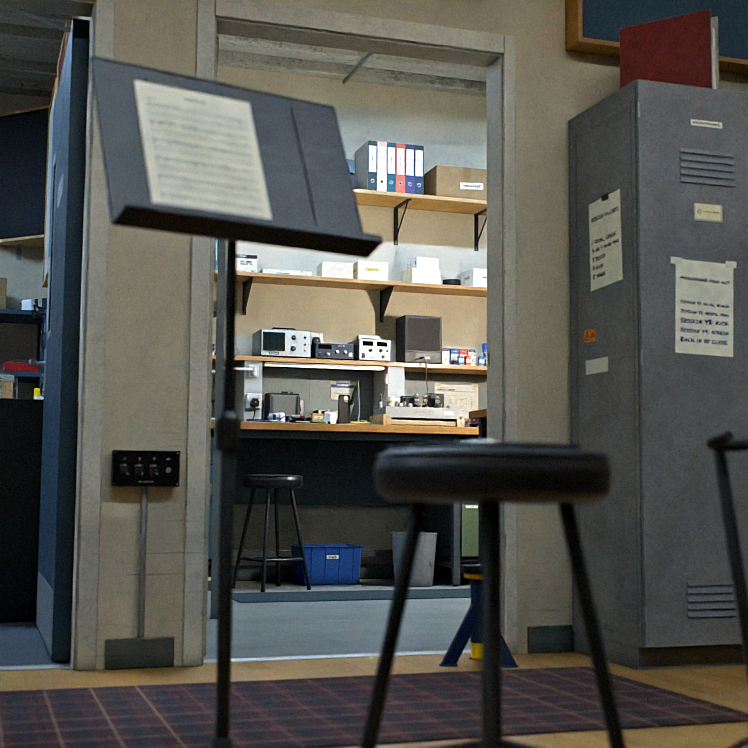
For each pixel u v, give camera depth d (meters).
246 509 7.184
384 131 7.678
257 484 6.464
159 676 3.490
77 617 3.597
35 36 6.958
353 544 7.111
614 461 3.860
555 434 4.156
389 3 4.105
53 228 4.501
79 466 3.648
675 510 3.719
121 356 3.717
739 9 4.439
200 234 2.032
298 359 7.030
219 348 5.146
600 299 3.987
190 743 2.550
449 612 5.381
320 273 7.280
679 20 4.035
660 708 3.003
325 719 2.828
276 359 6.988
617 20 4.271
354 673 3.575
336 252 2.178
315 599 5.908
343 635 4.504
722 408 3.804
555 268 4.213
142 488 3.679
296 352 7.049
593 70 4.332
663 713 2.936
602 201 3.997
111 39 3.782
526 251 4.184
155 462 3.669
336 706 2.998
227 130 2.174
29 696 3.107
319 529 7.313
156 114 2.103
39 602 4.491
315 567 6.849
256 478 6.470
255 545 7.182
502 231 4.161
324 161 2.274
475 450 1.569
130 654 3.633
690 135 3.857
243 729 2.703
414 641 4.341
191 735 2.633
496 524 1.596
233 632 4.572
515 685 3.342
